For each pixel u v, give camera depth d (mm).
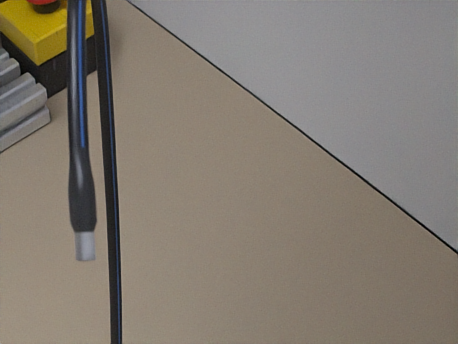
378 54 618
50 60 749
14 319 608
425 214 648
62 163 712
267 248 645
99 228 663
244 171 699
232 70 771
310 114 709
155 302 615
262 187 687
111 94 325
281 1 679
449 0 545
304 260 636
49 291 624
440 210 633
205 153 714
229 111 747
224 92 764
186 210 673
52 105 761
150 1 830
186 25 799
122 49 810
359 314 602
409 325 594
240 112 746
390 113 634
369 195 677
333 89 674
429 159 620
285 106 731
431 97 594
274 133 727
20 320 607
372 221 659
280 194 681
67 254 647
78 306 615
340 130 687
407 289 615
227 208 673
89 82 780
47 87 759
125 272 634
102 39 309
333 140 699
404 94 614
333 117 688
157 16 832
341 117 680
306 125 719
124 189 690
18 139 728
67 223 668
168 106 754
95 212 223
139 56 802
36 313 611
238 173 698
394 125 636
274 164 703
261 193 682
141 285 626
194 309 610
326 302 611
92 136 732
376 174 674
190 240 653
